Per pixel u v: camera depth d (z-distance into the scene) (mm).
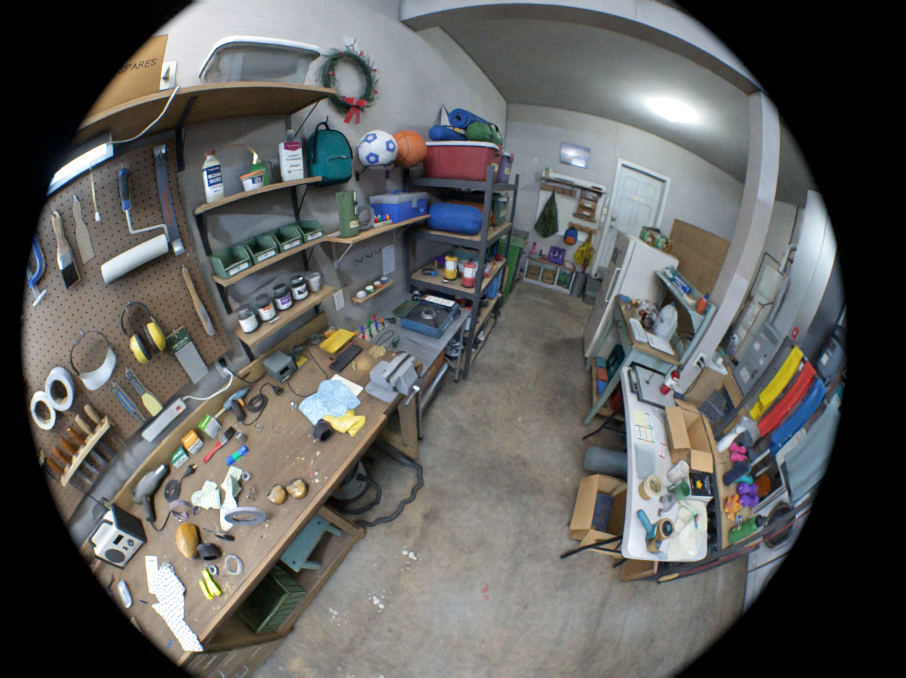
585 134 2427
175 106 167
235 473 564
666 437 854
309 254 1036
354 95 797
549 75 1437
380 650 554
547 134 2720
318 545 906
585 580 820
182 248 451
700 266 1090
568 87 1584
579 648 440
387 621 715
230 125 432
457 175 1363
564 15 365
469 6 471
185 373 577
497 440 1717
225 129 425
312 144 703
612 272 1957
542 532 1141
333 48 524
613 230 3139
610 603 633
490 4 429
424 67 1041
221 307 707
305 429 751
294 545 693
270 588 631
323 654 462
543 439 1705
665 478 683
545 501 1310
